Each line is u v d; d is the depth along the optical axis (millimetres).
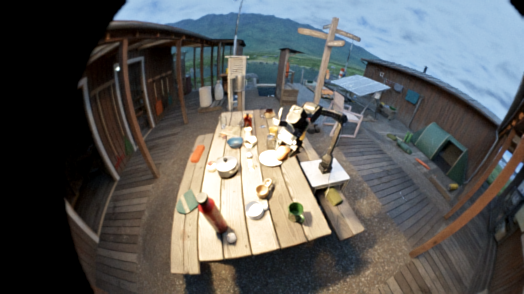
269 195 864
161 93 2267
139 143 901
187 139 2148
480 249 1451
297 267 1181
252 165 997
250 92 4876
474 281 967
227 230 632
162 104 2457
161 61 1699
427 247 1195
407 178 2635
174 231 699
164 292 495
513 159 387
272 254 1225
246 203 782
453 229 933
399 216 1874
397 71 5415
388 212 1897
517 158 348
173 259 554
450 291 960
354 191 2084
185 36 1297
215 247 545
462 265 1248
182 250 637
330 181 1264
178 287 628
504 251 1045
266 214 765
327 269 1219
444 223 1893
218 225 556
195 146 1429
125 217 686
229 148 1103
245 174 940
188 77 3969
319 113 620
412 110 5333
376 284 1137
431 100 4373
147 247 694
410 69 5288
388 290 1081
